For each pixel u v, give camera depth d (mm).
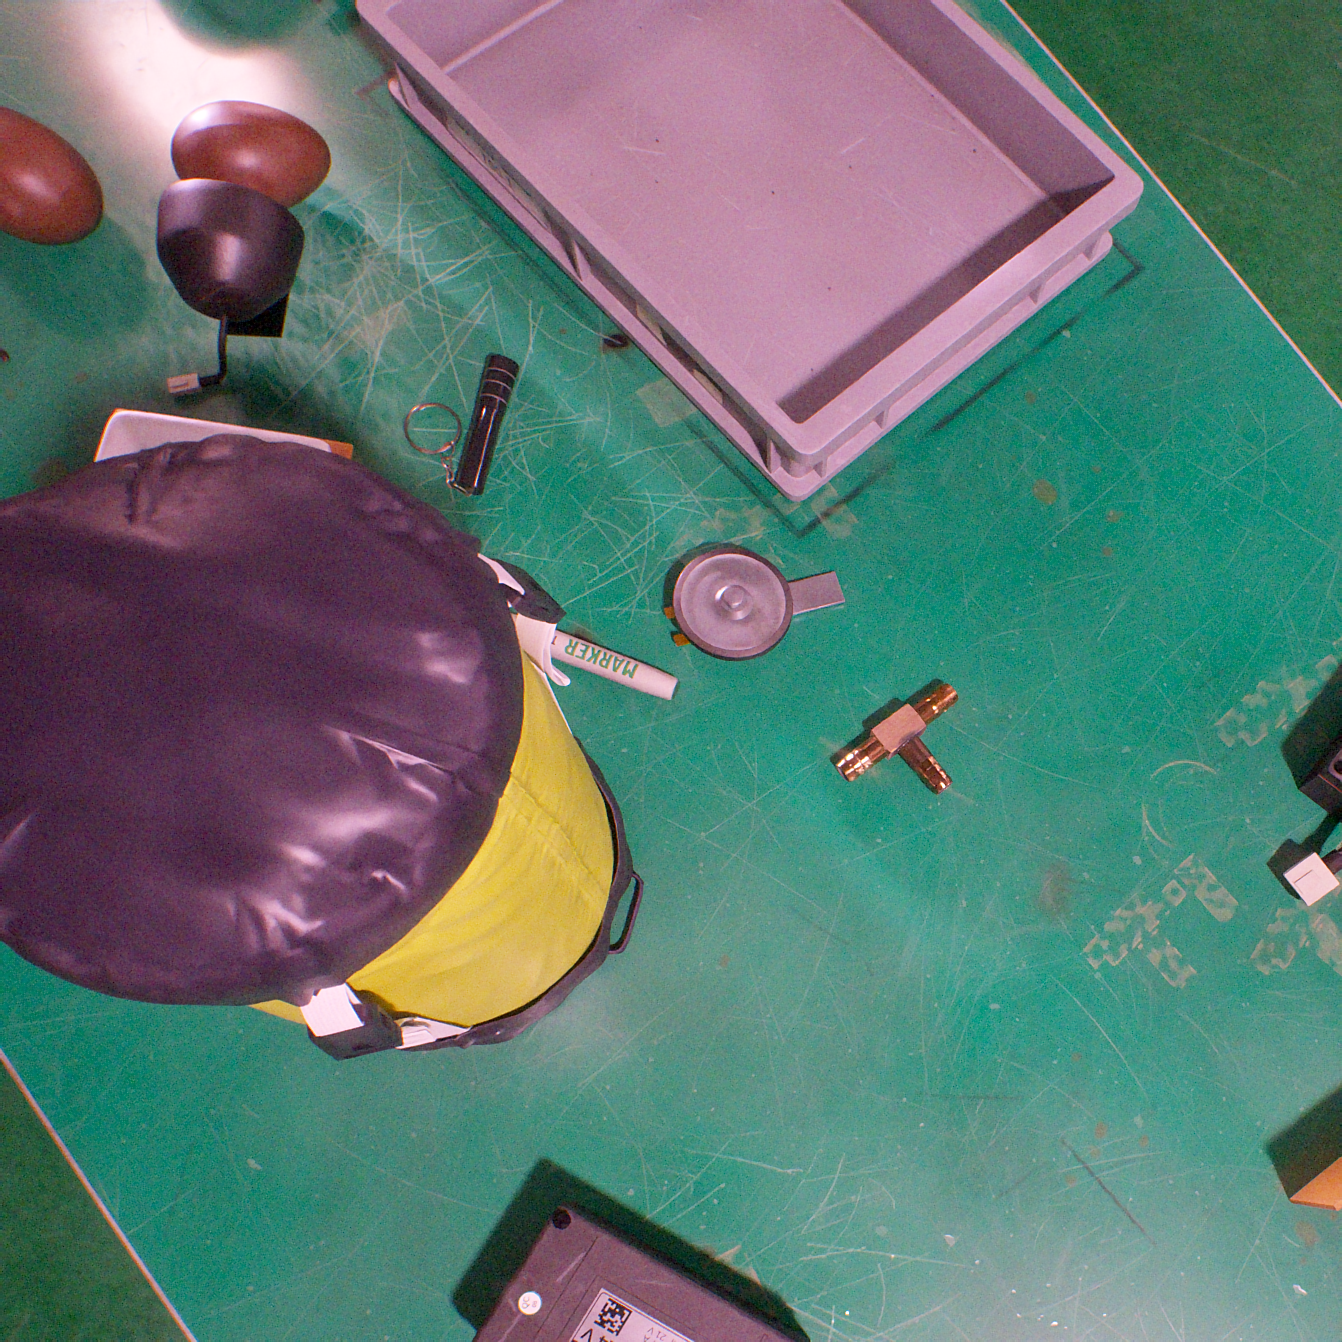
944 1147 694
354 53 766
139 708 349
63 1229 1298
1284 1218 716
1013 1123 703
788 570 745
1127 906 737
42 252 711
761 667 731
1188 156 1776
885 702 738
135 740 348
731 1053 686
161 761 349
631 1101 674
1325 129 1824
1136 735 759
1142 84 1788
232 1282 626
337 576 372
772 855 711
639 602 727
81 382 700
